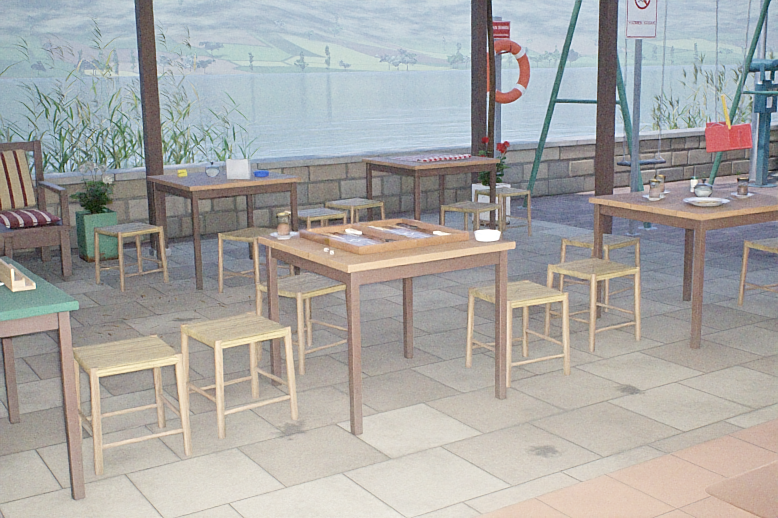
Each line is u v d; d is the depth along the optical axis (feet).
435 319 16.561
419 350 14.759
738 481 9.891
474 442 11.099
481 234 12.114
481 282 19.341
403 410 12.181
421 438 11.249
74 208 23.646
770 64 32.484
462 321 16.398
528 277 19.719
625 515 9.233
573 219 27.040
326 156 27.514
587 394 12.647
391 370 13.805
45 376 13.825
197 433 11.534
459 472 10.284
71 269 20.732
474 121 27.274
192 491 9.940
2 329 9.131
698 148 35.633
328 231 12.906
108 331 16.179
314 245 12.115
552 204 30.042
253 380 12.666
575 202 30.387
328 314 17.034
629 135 25.476
